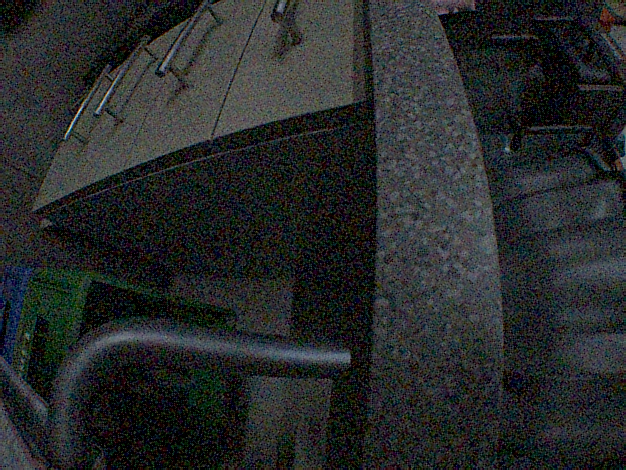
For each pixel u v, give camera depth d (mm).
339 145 215
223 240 489
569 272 97
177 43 252
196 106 252
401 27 126
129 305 501
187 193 318
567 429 88
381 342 82
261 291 806
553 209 117
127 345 56
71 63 589
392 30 128
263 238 457
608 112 262
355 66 184
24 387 75
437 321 77
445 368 72
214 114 232
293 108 192
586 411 85
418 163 97
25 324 323
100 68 527
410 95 108
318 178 266
